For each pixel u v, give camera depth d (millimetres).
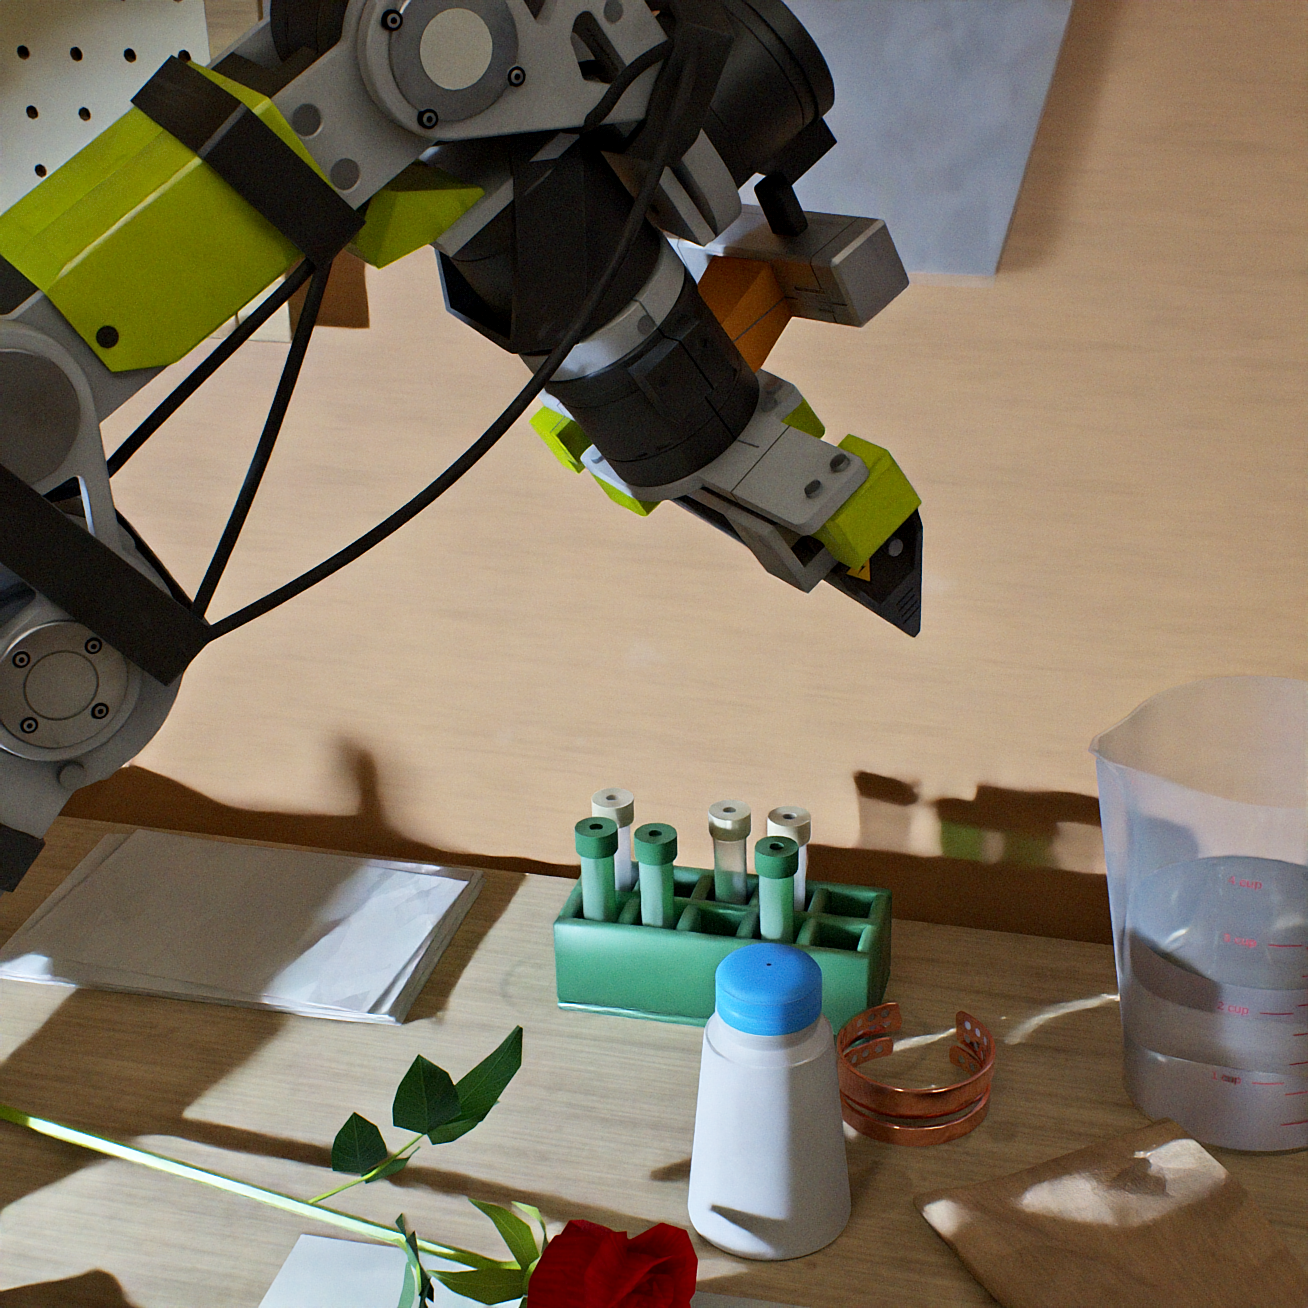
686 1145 889
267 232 587
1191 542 944
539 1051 949
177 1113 916
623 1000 964
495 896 1063
